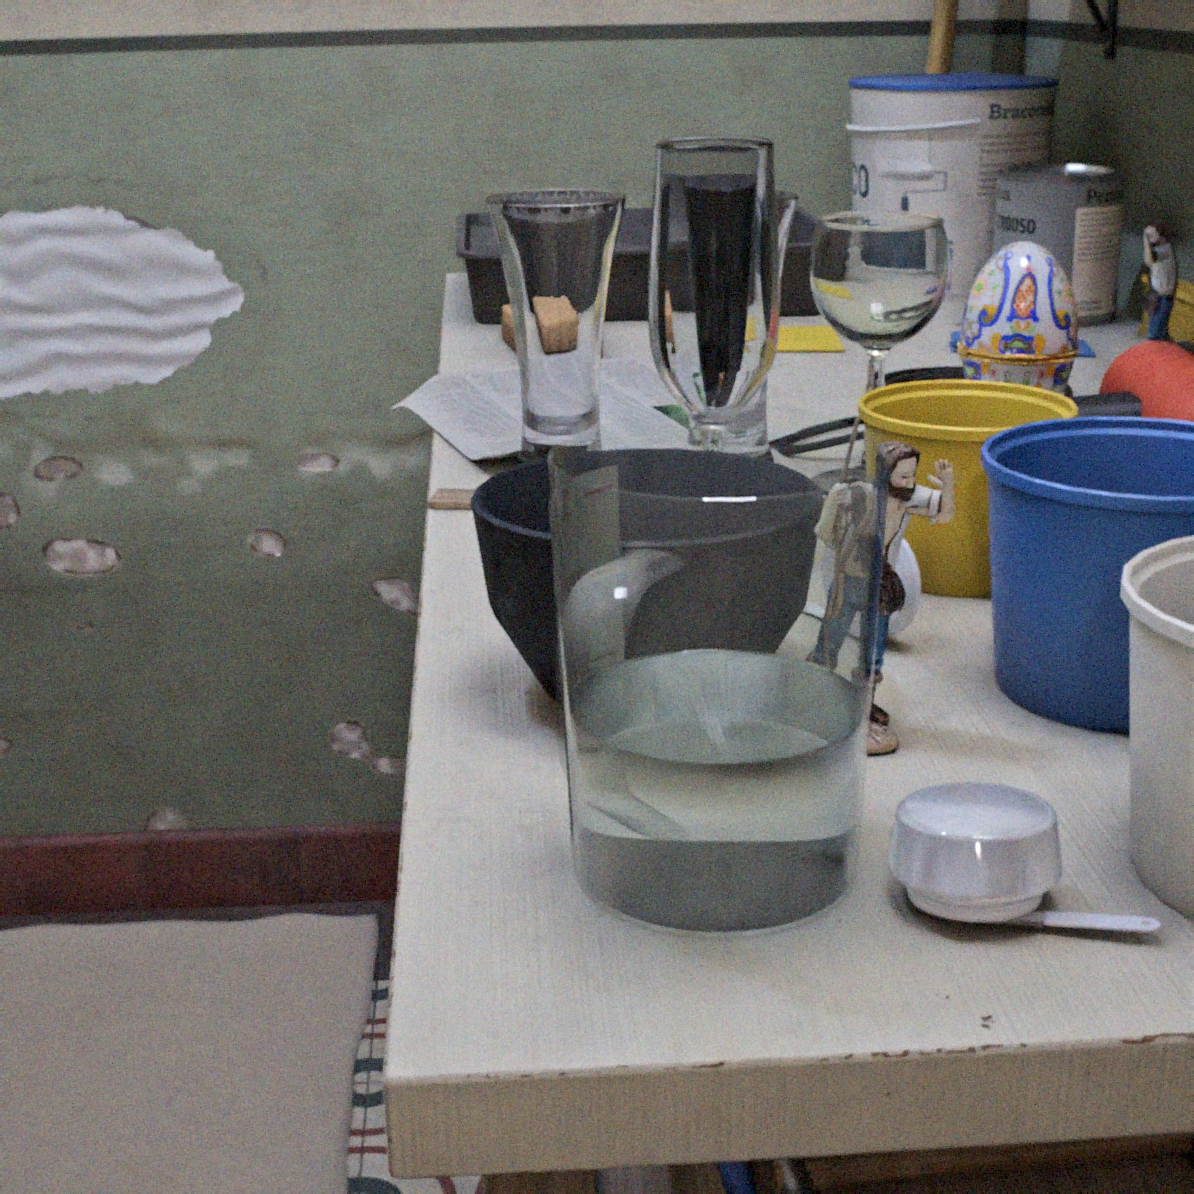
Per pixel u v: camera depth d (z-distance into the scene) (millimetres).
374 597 2090
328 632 2100
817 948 559
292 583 2078
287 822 2175
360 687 2124
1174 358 1062
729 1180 1238
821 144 1955
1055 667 714
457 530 985
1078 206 1480
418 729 726
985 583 863
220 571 2067
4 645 2080
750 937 566
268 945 2094
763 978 542
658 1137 508
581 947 562
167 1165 1709
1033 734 711
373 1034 1925
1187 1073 513
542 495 788
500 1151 506
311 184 1934
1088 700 709
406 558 2076
